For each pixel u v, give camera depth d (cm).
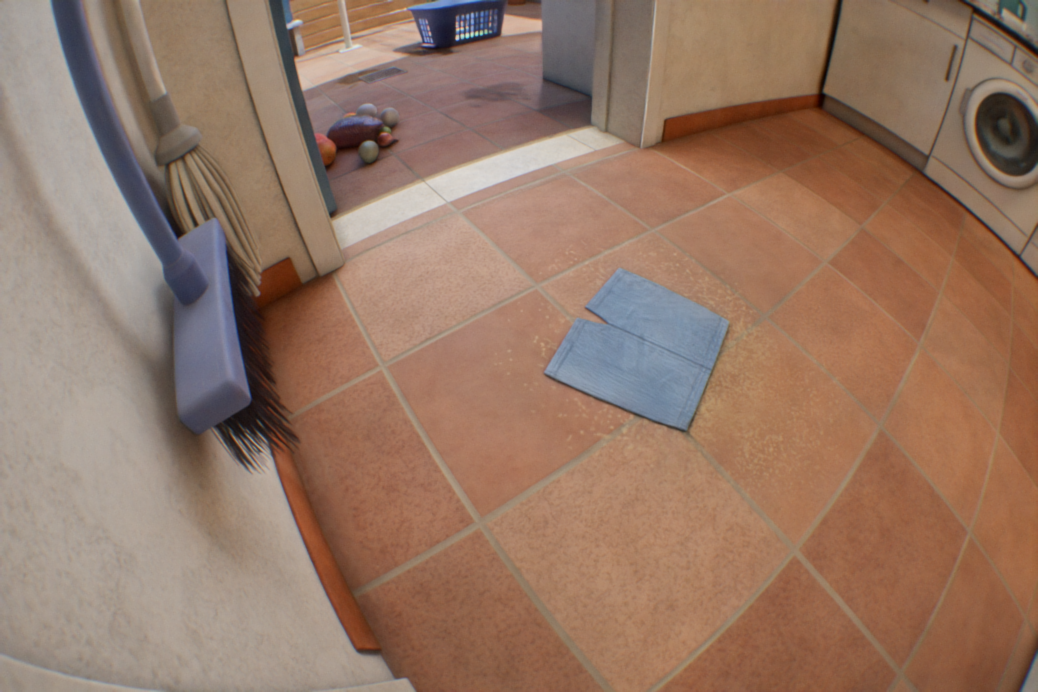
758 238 87.0
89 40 11.9
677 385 63.6
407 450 58.8
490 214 92.7
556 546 50.1
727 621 42.0
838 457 54.2
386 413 62.5
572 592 46.3
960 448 51.0
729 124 128.5
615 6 88.4
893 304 74.2
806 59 128.6
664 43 89.5
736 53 106.3
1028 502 39.3
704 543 48.9
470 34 206.5
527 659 41.2
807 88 143.6
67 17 9.0
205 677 13.2
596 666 40.2
